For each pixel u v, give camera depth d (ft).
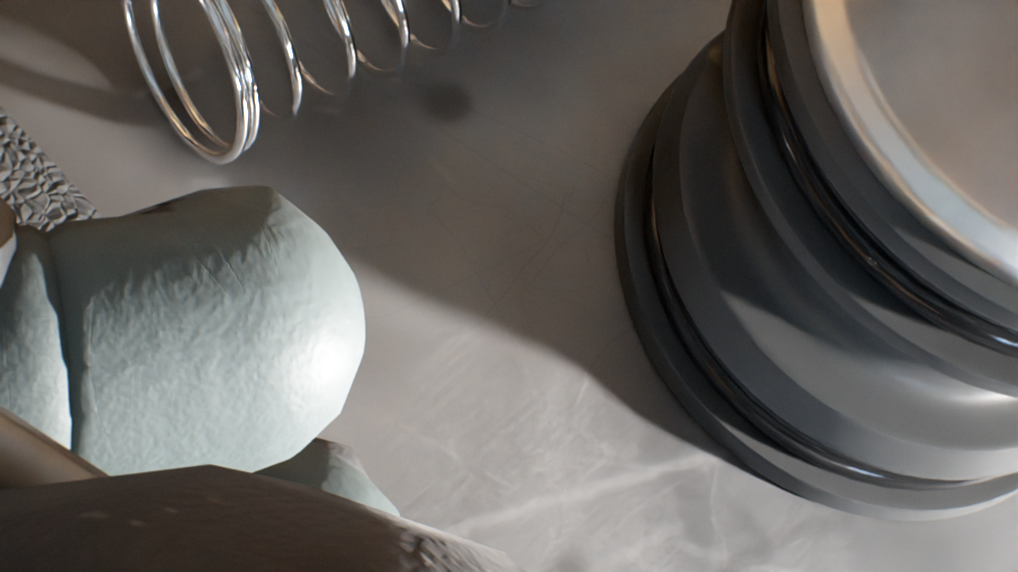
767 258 1.029
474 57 1.137
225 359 0.354
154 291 0.350
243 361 0.355
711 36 1.191
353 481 0.421
